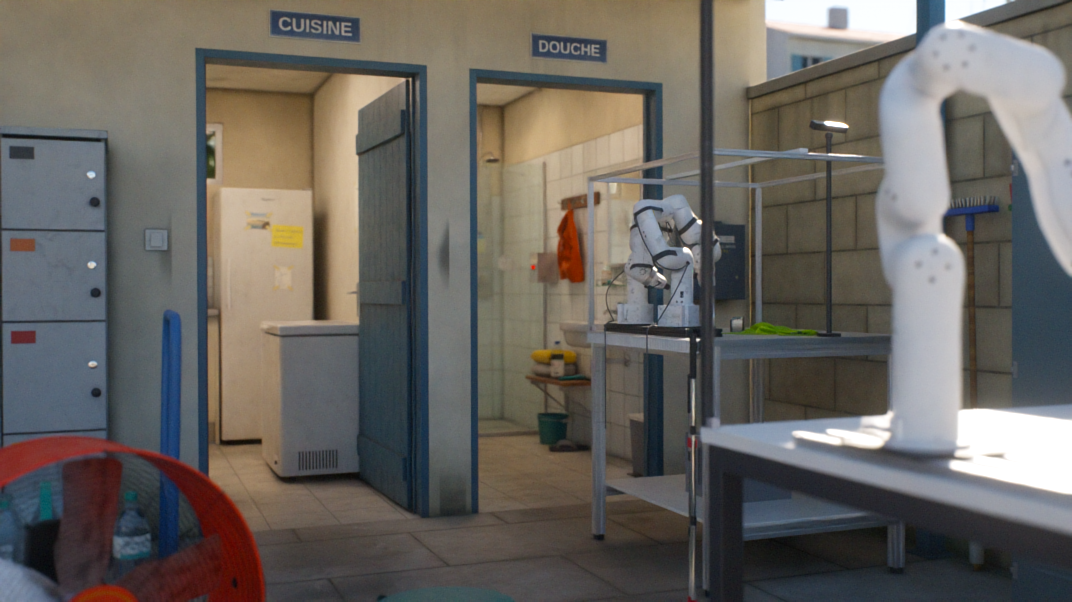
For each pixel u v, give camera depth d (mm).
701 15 2012
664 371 5292
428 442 4854
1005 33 3881
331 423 5781
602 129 6767
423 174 4835
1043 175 1528
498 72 4962
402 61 4796
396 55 4785
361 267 5752
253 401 7157
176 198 4449
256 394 7164
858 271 4664
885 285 4500
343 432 5805
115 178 4363
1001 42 1474
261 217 7166
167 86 4433
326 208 7495
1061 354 3109
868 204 4598
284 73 7215
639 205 3846
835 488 1671
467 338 4917
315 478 5868
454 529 4601
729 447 1933
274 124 7868
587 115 6983
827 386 4874
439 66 4859
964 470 1425
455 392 4898
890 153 1579
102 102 4342
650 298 5335
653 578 3807
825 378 4888
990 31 3948
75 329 3889
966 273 4069
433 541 4382
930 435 1549
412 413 5322
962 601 3512
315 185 7909
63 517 1924
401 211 5037
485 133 8466
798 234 5074
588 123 6969
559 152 7410
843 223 4758
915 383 1557
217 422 7178
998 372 3924
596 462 4392
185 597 2131
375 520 4787
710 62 2007
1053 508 1278
